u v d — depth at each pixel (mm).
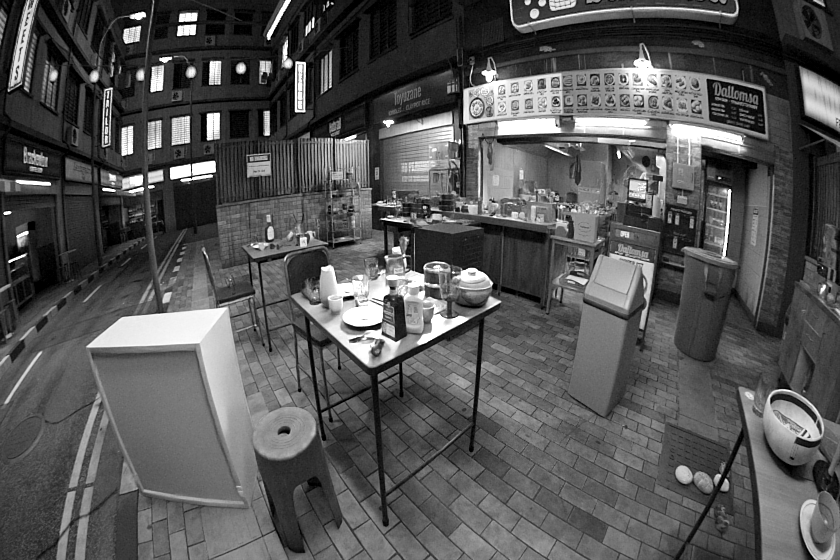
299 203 6297
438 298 1352
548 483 1279
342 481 1364
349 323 1092
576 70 3806
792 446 181
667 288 3372
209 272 2177
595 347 1667
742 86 1707
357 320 1156
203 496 1070
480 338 1379
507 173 7050
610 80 3415
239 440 1180
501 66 4979
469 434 1670
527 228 3197
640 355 2224
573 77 3882
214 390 1001
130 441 905
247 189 5509
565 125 4269
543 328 2894
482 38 5150
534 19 4024
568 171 8129
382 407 1916
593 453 1390
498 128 5310
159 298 2239
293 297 1406
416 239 2841
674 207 3104
